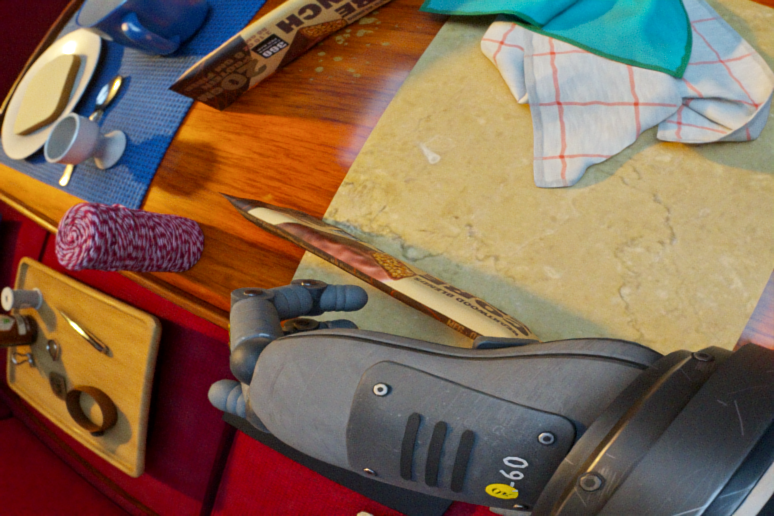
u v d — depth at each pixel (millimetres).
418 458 93
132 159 341
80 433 654
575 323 270
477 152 281
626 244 264
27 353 675
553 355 93
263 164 315
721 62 247
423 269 287
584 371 88
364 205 295
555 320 272
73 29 384
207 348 666
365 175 295
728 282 252
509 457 86
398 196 290
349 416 96
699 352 78
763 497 53
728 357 78
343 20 287
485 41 265
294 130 310
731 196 251
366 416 95
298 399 102
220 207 322
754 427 58
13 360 639
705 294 255
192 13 303
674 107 246
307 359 104
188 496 695
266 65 296
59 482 690
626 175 264
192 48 331
